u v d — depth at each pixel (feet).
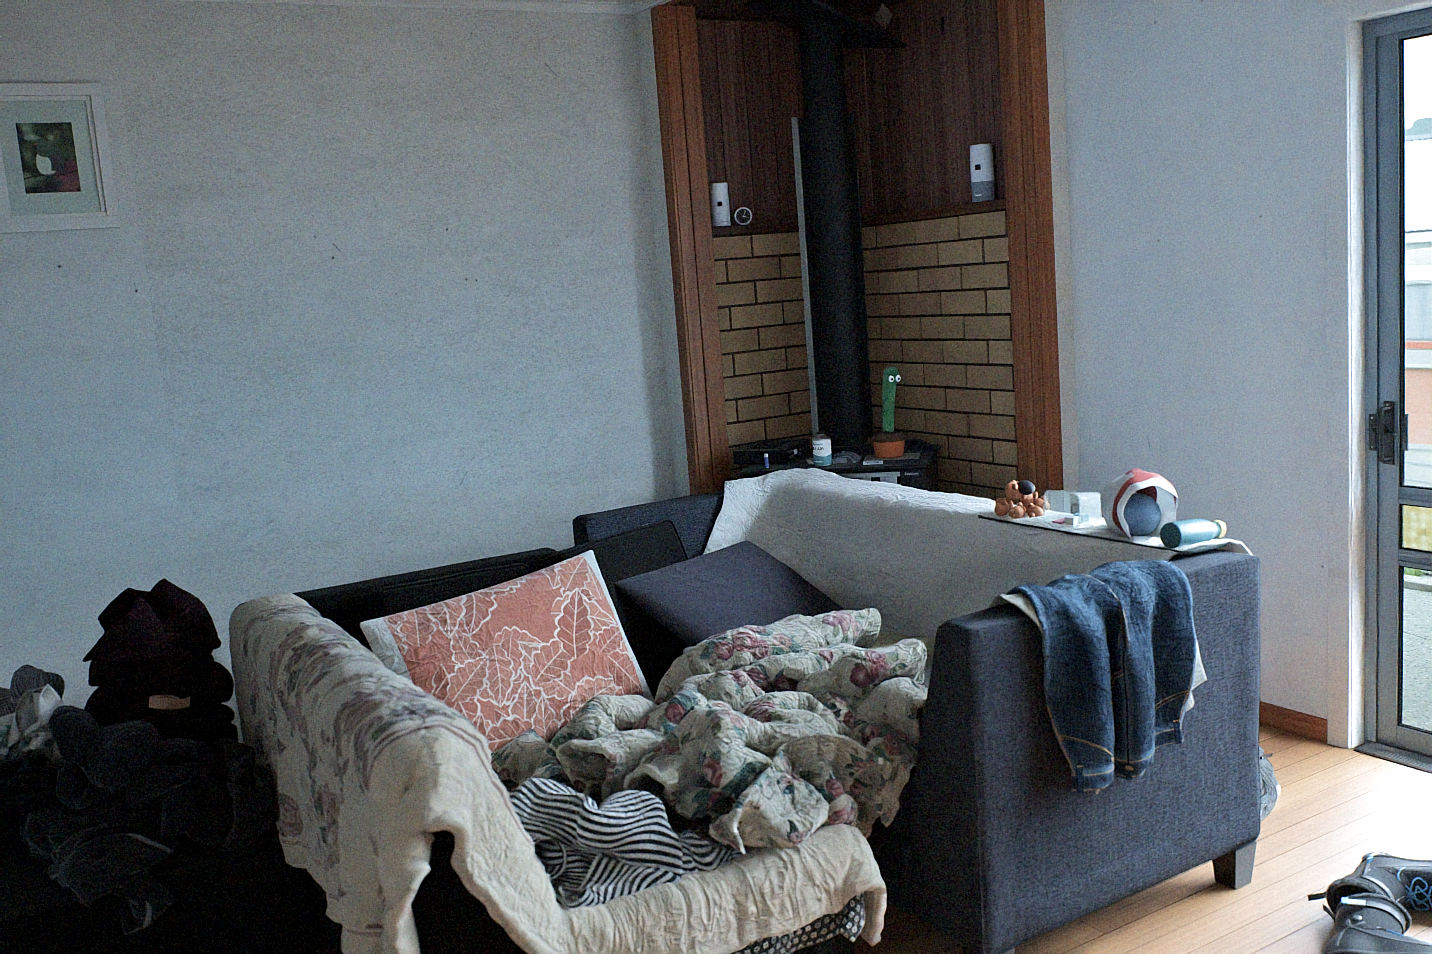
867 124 16.512
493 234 14.651
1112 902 8.672
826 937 7.791
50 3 12.207
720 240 15.771
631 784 7.998
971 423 15.208
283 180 13.445
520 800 7.916
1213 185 12.222
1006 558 10.506
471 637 9.391
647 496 15.968
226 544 13.506
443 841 6.571
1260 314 11.987
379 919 6.657
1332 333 11.332
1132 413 13.493
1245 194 11.935
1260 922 8.940
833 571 12.437
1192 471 12.931
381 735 6.473
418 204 14.186
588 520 12.571
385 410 14.221
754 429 16.276
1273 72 11.497
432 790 6.235
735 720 8.022
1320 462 11.670
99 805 8.397
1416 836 9.998
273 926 8.517
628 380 15.685
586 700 9.770
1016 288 13.978
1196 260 12.517
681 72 14.900
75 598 12.820
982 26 14.489
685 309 15.247
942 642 8.014
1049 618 8.011
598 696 8.933
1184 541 9.120
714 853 7.517
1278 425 11.994
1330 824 10.331
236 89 13.125
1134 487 9.448
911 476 14.296
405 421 14.346
